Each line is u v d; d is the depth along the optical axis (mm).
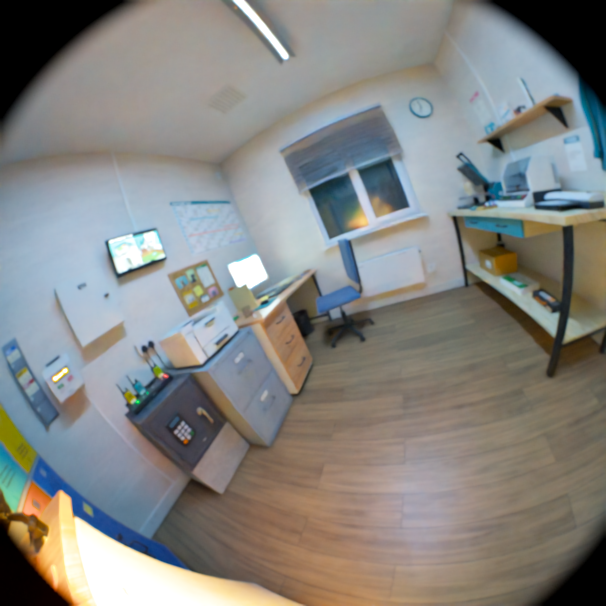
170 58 409
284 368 1521
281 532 661
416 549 406
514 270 1245
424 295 2233
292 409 1501
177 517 799
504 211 749
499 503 378
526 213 563
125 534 372
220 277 1961
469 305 1630
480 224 1141
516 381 773
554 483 263
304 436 1214
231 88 943
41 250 502
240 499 891
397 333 1819
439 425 867
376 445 952
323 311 1883
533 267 1142
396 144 1499
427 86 1038
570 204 322
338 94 1389
